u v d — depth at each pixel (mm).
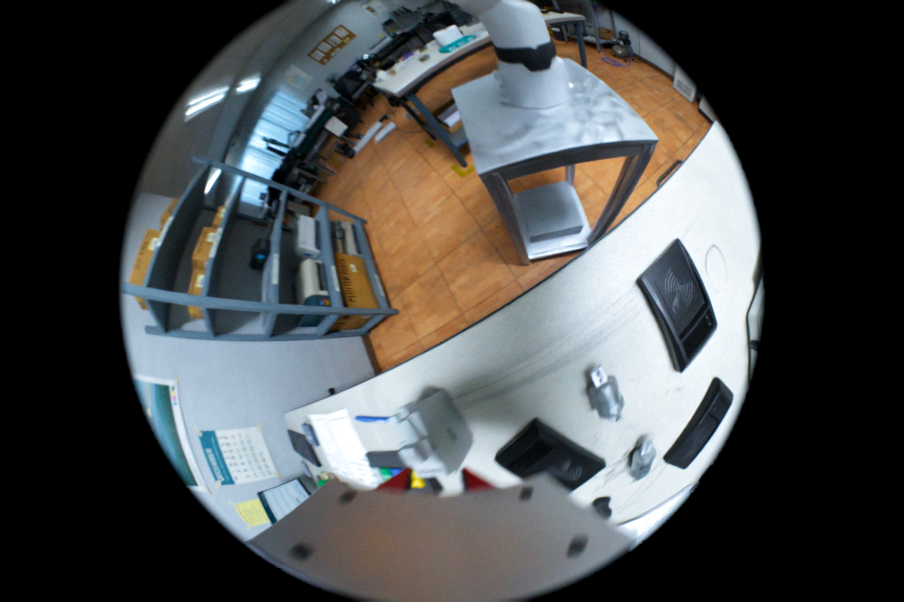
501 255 1088
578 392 136
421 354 236
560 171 921
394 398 249
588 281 146
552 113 228
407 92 640
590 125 191
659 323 97
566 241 773
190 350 342
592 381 131
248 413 502
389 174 1758
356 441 291
